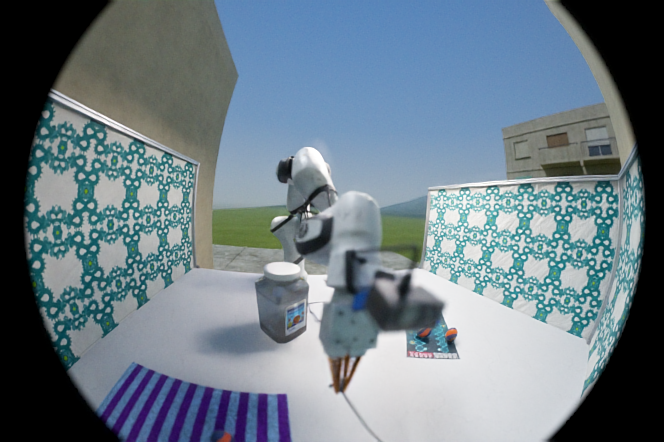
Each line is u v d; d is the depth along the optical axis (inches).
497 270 26.31
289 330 18.11
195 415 4.98
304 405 9.41
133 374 4.72
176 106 29.34
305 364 14.76
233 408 7.24
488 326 18.11
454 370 11.98
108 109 9.69
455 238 39.61
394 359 15.66
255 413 7.45
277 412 8.10
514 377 7.23
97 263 7.63
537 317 14.54
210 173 59.77
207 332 15.92
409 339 19.09
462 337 17.41
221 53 39.77
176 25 14.24
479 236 32.30
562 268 12.25
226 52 42.65
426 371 12.94
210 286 27.94
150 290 17.36
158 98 21.69
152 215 19.51
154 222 20.10
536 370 6.10
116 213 11.45
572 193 11.25
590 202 7.76
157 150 18.68
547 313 12.80
